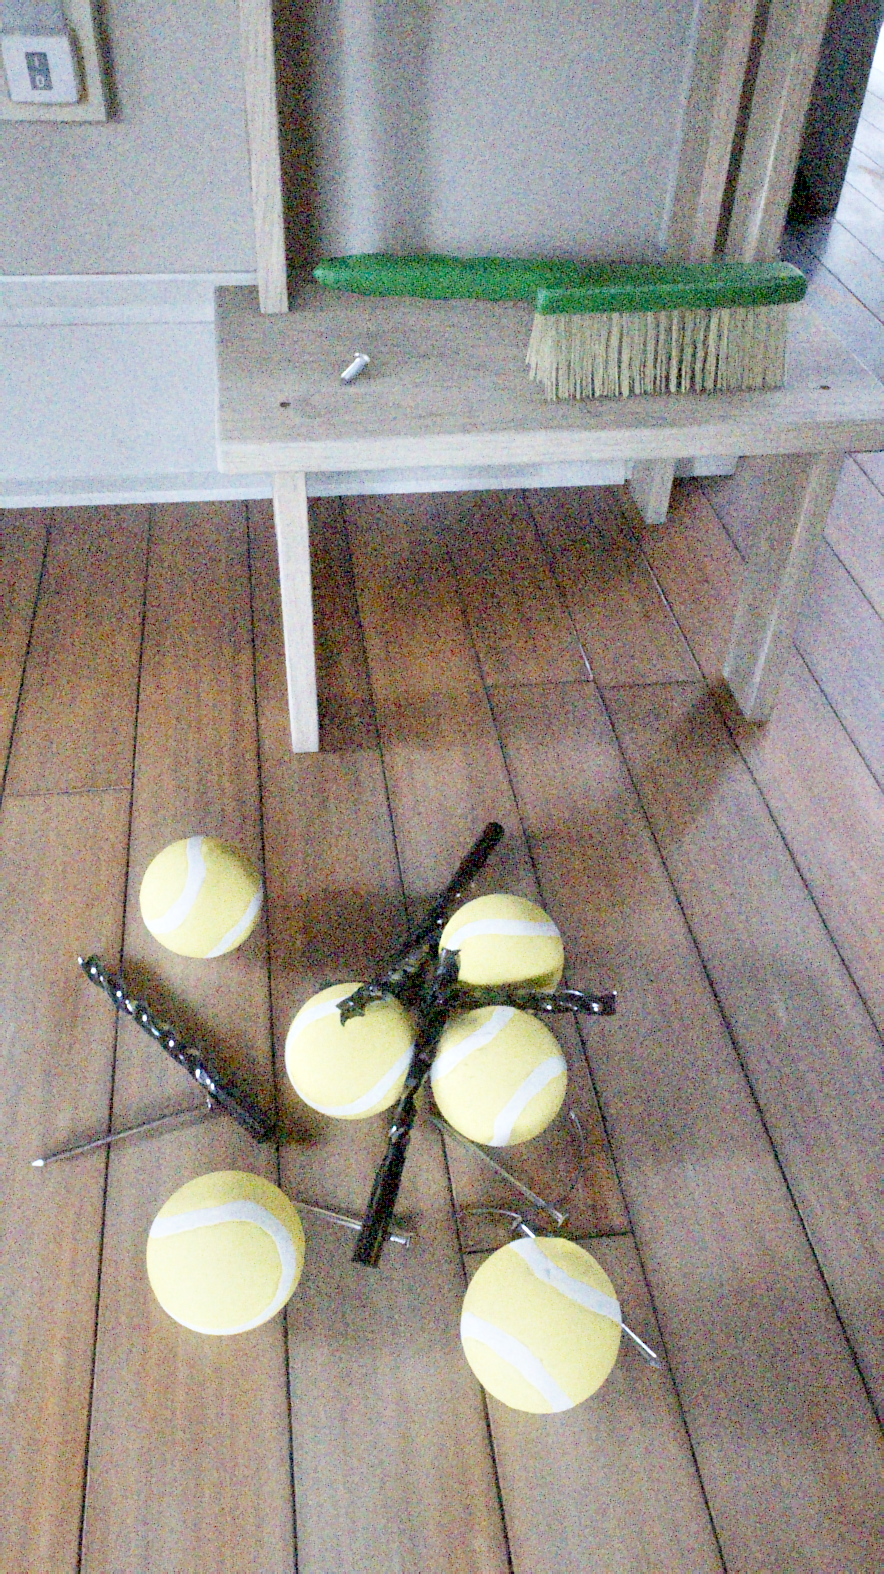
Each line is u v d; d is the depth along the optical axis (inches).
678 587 39.09
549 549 40.51
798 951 27.98
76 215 36.48
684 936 28.19
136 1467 19.55
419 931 27.50
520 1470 19.70
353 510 41.94
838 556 40.83
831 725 34.14
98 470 41.29
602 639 36.81
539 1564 18.75
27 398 39.29
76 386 39.25
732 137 33.81
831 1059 25.81
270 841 29.98
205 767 31.91
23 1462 19.55
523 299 26.58
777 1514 19.38
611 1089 25.05
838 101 65.56
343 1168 23.52
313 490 42.38
